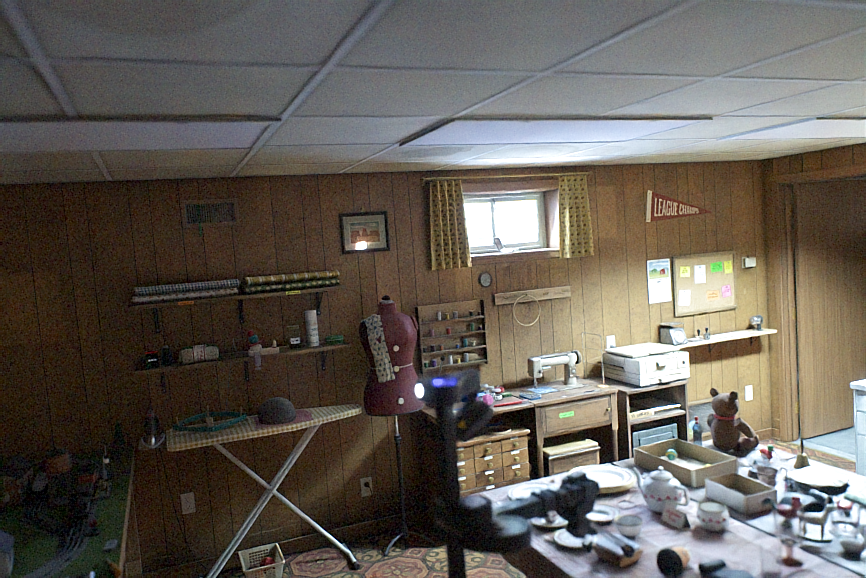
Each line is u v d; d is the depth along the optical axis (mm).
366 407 3828
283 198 3863
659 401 4591
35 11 1146
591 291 4684
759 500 2360
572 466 4112
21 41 1290
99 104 1844
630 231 4784
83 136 2225
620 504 2511
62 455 2775
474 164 4065
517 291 4464
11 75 1510
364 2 1218
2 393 3386
